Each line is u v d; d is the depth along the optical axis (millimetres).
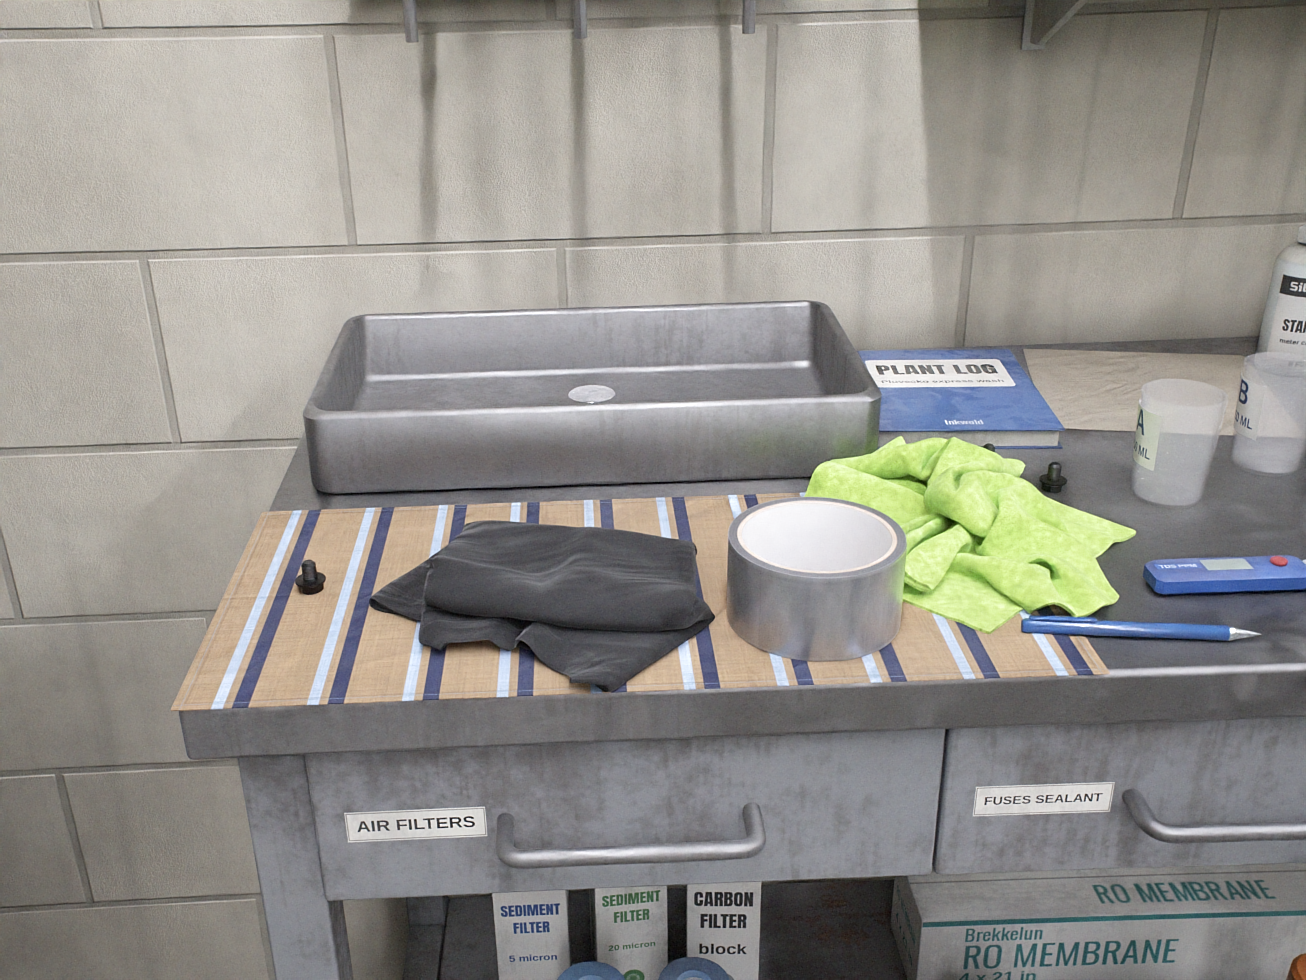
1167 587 888
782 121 1259
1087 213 1311
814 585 803
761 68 1237
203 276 1302
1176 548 954
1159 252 1331
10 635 1471
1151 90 1262
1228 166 1297
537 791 851
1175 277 1344
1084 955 1434
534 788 850
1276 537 966
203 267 1299
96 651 1484
